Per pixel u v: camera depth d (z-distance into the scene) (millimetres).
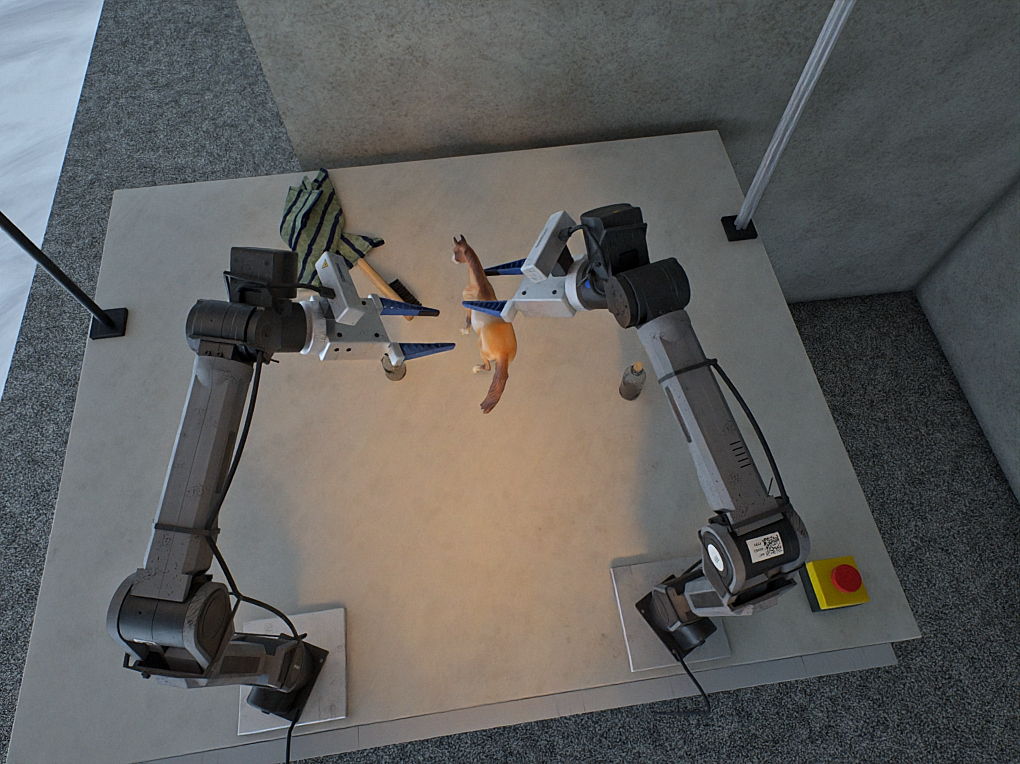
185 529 598
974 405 2115
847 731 1706
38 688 963
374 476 1112
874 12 1331
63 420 2105
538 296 802
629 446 1139
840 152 1675
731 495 621
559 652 986
